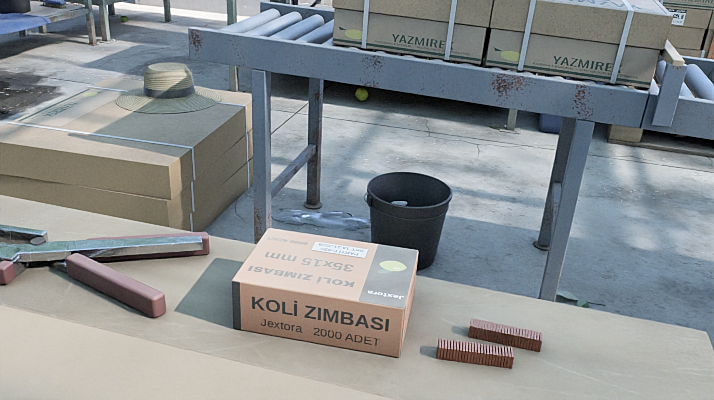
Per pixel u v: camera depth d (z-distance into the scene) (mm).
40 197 1985
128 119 2159
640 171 2833
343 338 474
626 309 1869
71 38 4514
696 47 2858
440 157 2860
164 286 539
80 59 4026
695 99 1428
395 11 1617
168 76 2276
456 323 514
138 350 399
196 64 4062
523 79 1504
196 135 2058
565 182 1576
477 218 2342
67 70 3790
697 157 3028
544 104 1514
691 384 463
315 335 478
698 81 1667
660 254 2172
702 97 1578
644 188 2667
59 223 626
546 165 2840
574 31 1522
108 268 523
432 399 436
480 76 1528
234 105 2351
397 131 3136
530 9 1527
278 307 474
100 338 407
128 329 486
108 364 386
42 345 398
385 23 1641
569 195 1586
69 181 1930
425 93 1582
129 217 1931
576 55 1547
